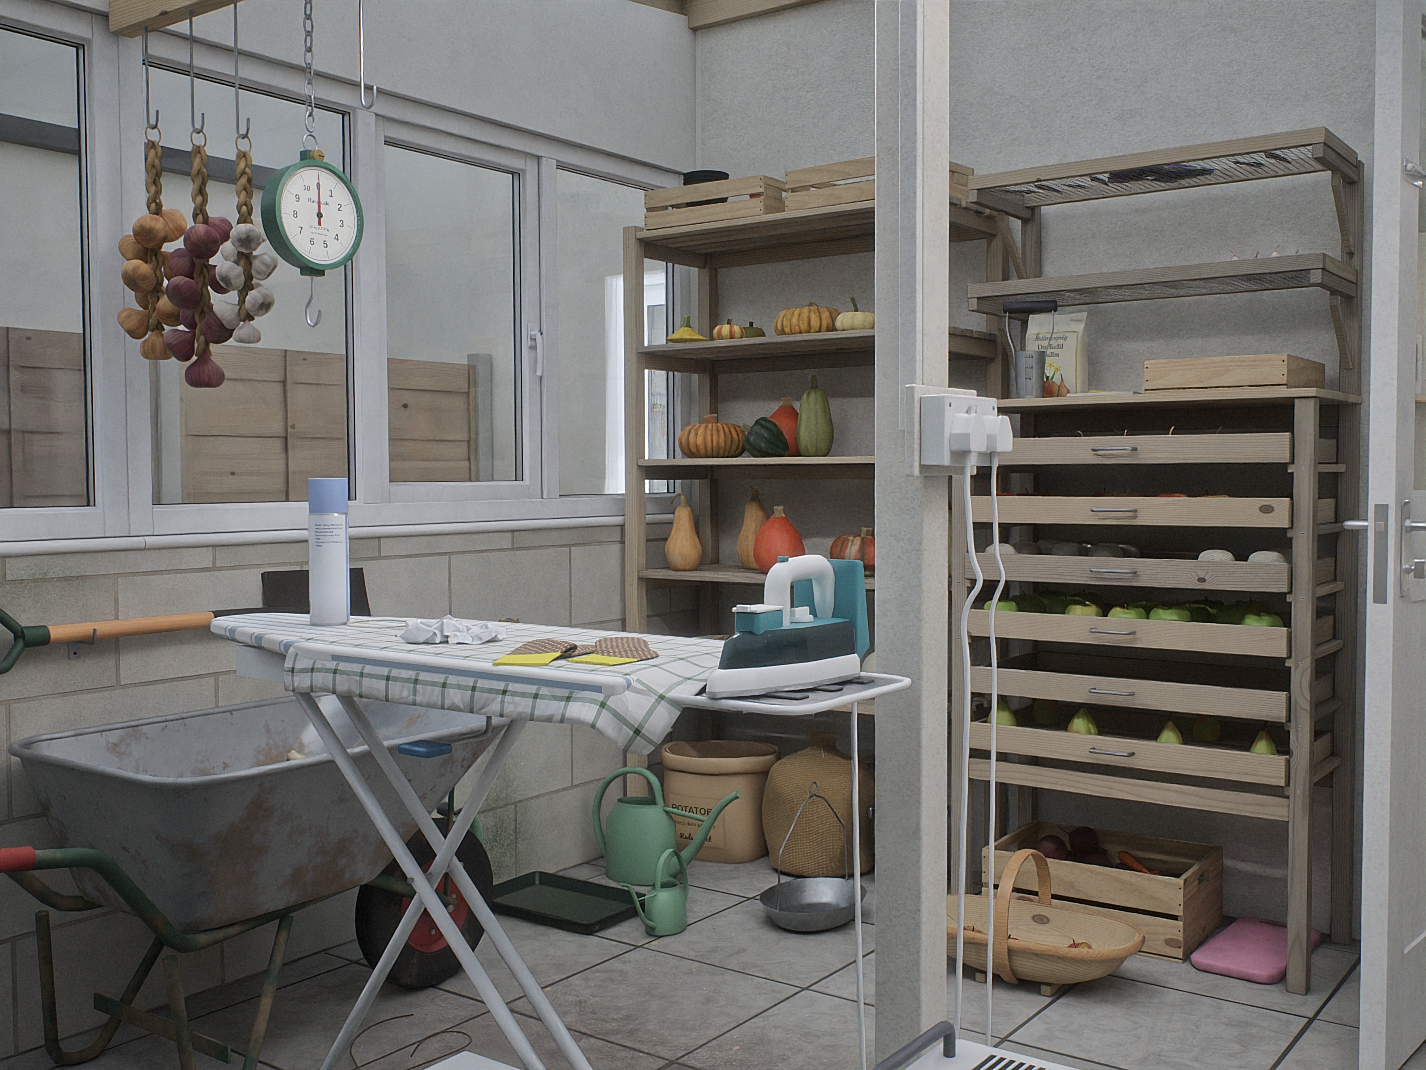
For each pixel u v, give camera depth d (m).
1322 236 3.280
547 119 3.810
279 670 1.990
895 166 1.750
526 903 3.594
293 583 3.144
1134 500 3.094
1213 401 3.060
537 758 3.806
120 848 2.400
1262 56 3.344
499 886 3.653
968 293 3.409
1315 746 3.132
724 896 3.659
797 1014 2.856
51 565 2.701
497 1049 2.691
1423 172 2.464
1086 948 2.968
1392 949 2.501
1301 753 2.925
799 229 3.832
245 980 3.062
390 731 3.016
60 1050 2.594
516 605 3.727
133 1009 2.557
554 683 1.570
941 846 1.807
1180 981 3.028
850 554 3.752
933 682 1.779
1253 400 3.024
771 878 3.818
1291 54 3.305
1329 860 3.325
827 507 4.114
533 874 3.758
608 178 4.085
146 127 2.745
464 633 1.866
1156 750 3.086
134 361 2.880
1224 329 3.421
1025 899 3.339
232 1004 2.929
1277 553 2.988
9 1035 2.656
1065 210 3.649
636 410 3.994
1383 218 2.437
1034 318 3.566
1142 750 3.105
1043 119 3.675
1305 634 2.911
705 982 3.039
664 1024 2.808
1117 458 3.113
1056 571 3.208
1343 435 3.215
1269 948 3.151
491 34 3.634
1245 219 3.382
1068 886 3.278
